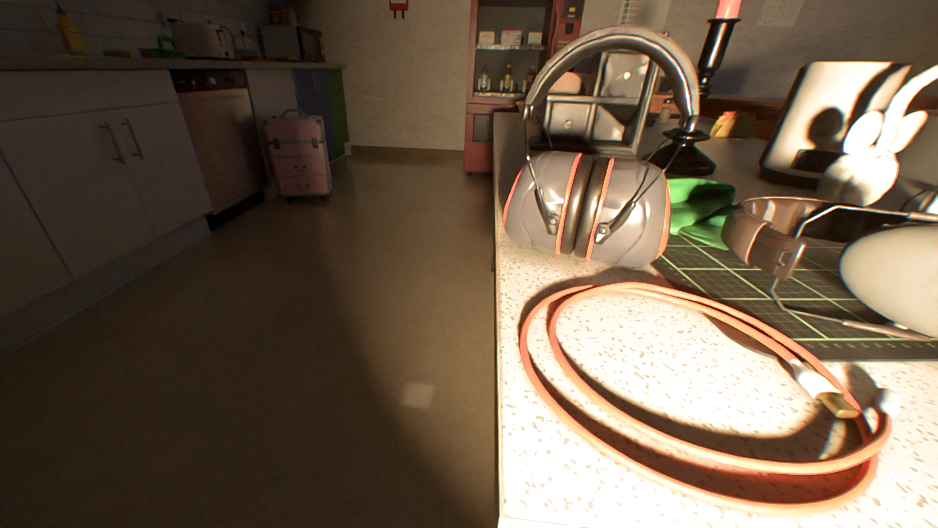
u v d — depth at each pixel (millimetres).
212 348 1274
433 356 1267
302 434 987
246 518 801
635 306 283
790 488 160
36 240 1235
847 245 267
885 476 166
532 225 330
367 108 3851
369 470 904
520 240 352
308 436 982
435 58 3550
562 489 158
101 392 1093
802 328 260
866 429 182
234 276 1706
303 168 2495
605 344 243
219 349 1271
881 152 448
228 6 2796
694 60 3323
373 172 3423
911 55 3126
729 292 301
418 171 3495
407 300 1566
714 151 867
